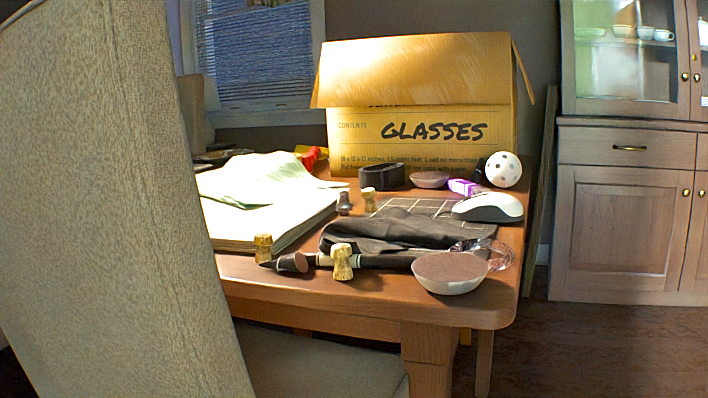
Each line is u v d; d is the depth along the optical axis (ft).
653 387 4.266
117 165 0.851
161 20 0.842
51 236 1.051
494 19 7.121
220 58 9.134
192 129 5.903
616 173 5.691
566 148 5.852
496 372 5.003
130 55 0.783
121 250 0.936
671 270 5.708
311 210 2.454
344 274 1.694
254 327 3.257
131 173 0.859
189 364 1.035
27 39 0.831
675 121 5.371
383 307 1.545
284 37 8.556
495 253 1.877
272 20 8.564
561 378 4.738
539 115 7.300
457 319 1.462
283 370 2.681
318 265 1.841
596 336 5.467
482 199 2.256
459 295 1.532
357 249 1.786
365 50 3.195
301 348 2.922
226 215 2.442
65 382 1.421
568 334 5.606
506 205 2.208
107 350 1.171
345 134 3.450
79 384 1.369
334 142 3.500
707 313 5.497
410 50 3.080
